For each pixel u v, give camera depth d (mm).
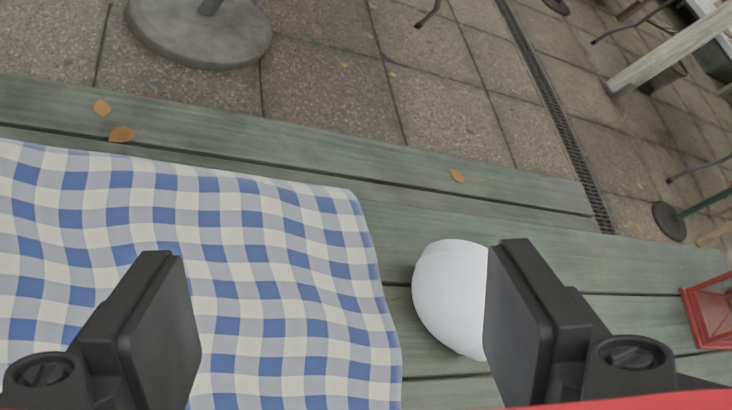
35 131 964
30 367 80
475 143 2375
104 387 84
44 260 571
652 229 2757
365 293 761
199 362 127
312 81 2090
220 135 1173
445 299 721
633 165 3008
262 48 1974
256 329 657
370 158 1353
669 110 3770
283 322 680
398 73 2376
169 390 103
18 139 937
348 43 2323
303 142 1277
